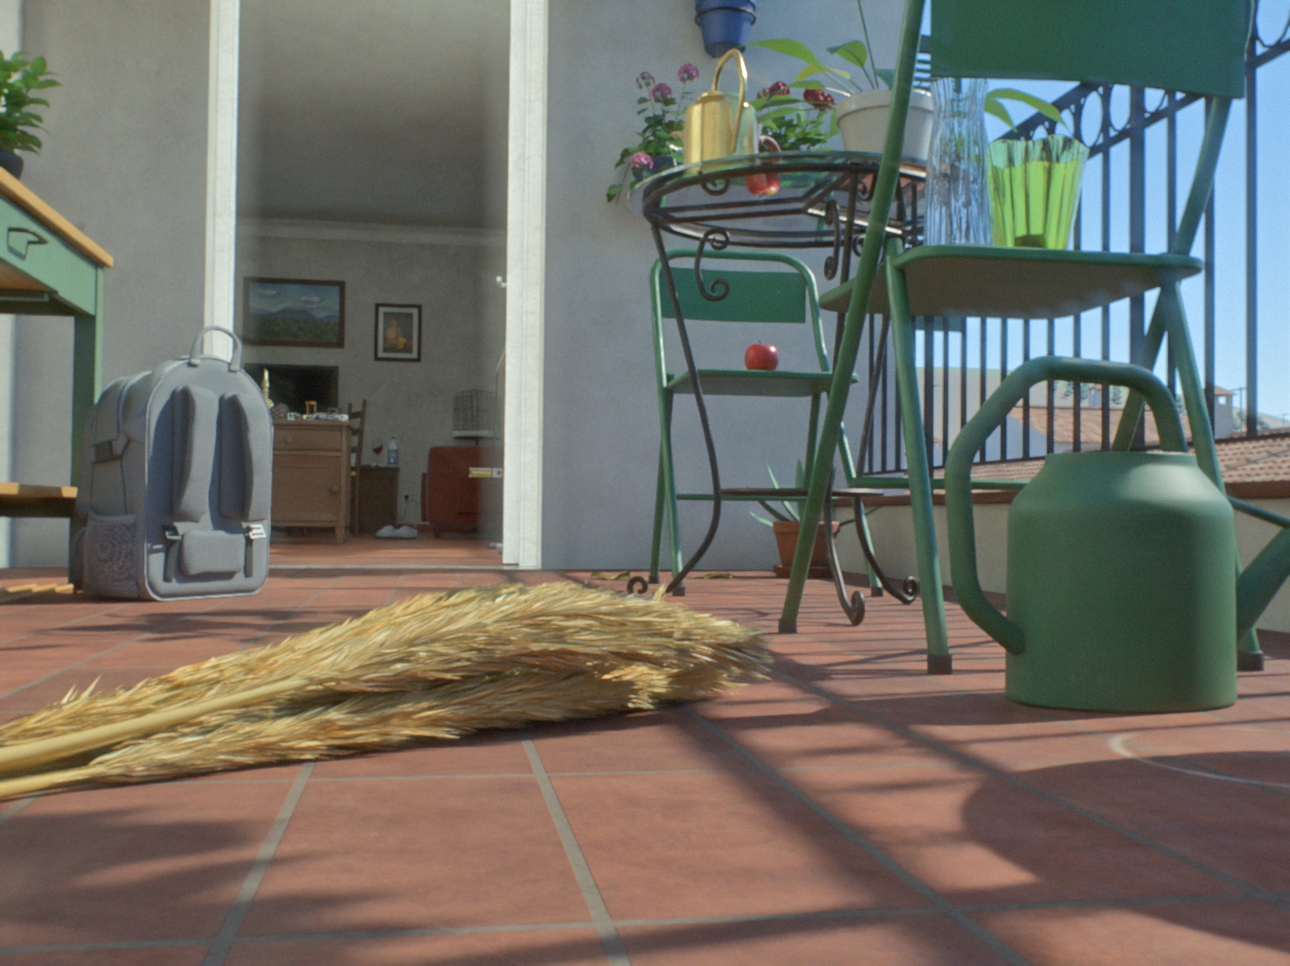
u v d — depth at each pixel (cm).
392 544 642.3
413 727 83.8
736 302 296.9
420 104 754.9
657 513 287.0
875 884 53.7
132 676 118.6
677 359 377.0
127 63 352.6
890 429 387.7
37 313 253.2
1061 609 103.9
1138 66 133.1
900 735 90.9
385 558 439.6
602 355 373.2
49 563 346.1
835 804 68.7
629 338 374.7
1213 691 104.5
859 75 388.6
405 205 1002.4
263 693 77.3
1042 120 276.3
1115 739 90.2
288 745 77.6
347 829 62.1
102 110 351.2
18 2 345.3
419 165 887.0
